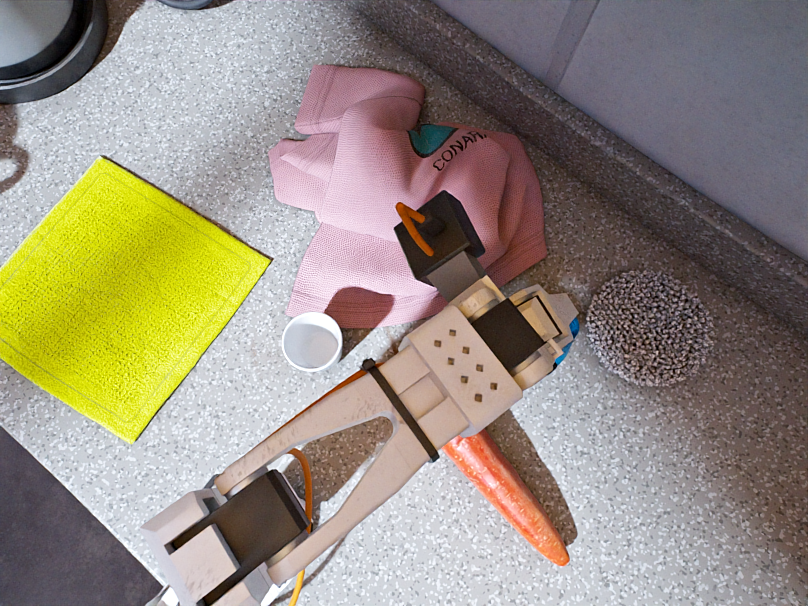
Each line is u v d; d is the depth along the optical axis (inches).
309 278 19.47
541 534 16.90
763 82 14.17
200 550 8.45
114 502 18.27
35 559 50.96
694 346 18.75
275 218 20.54
